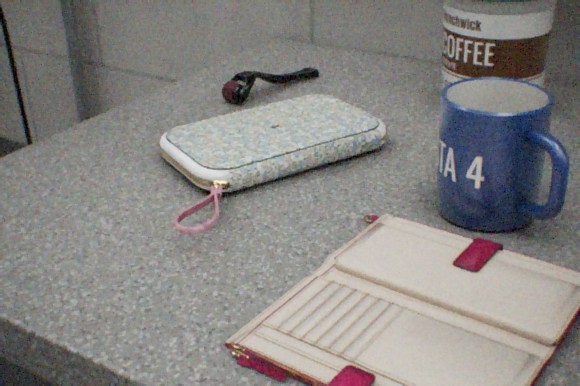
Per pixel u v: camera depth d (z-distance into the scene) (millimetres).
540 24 734
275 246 573
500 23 725
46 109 1415
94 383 473
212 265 552
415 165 690
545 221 596
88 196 652
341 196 641
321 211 619
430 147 724
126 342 477
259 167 649
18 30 1370
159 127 784
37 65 1379
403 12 951
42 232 600
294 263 552
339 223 601
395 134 753
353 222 602
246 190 655
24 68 1403
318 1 1010
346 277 530
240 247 573
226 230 596
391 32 970
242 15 1087
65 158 722
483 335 466
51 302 517
